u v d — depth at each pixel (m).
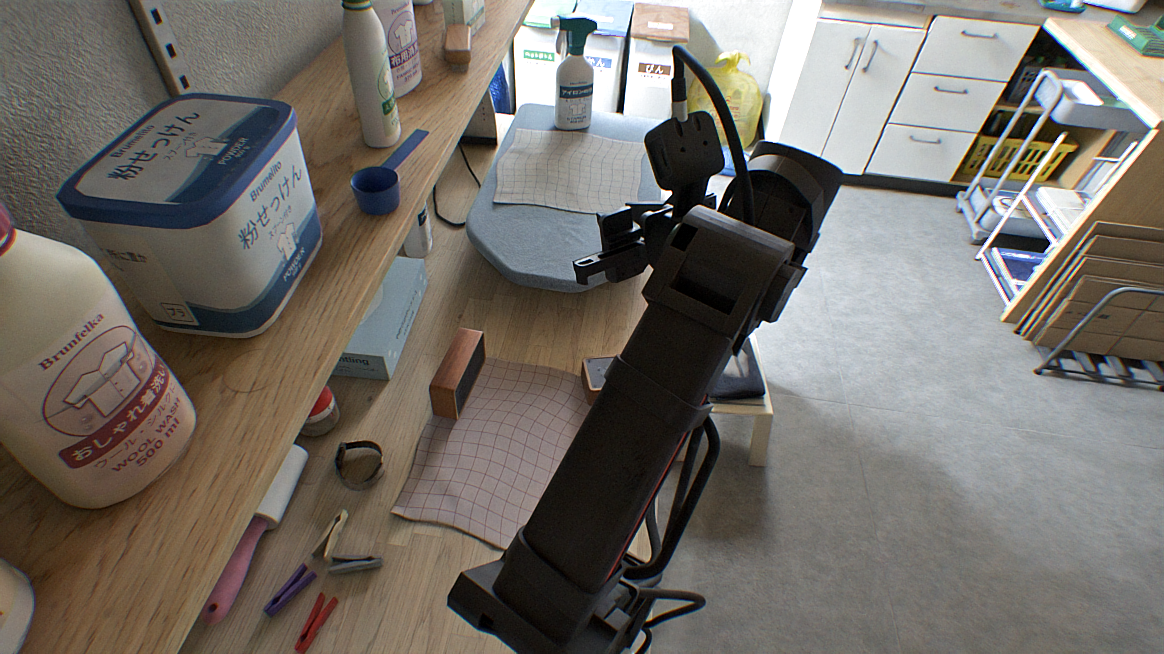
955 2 2.399
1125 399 2.137
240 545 0.732
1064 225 2.188
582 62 1.272
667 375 0.334
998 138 2.779
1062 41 2.228
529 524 0.337
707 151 0.437
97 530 0.382
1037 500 1.838
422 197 0.657
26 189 0.491
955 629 1.564
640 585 0.450
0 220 0.289
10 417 0.319
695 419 0.333
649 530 0.414
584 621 0.336
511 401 0.943
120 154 0.441
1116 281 2.035
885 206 2.893
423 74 0.847
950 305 2.428
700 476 0.369
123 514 0.390
